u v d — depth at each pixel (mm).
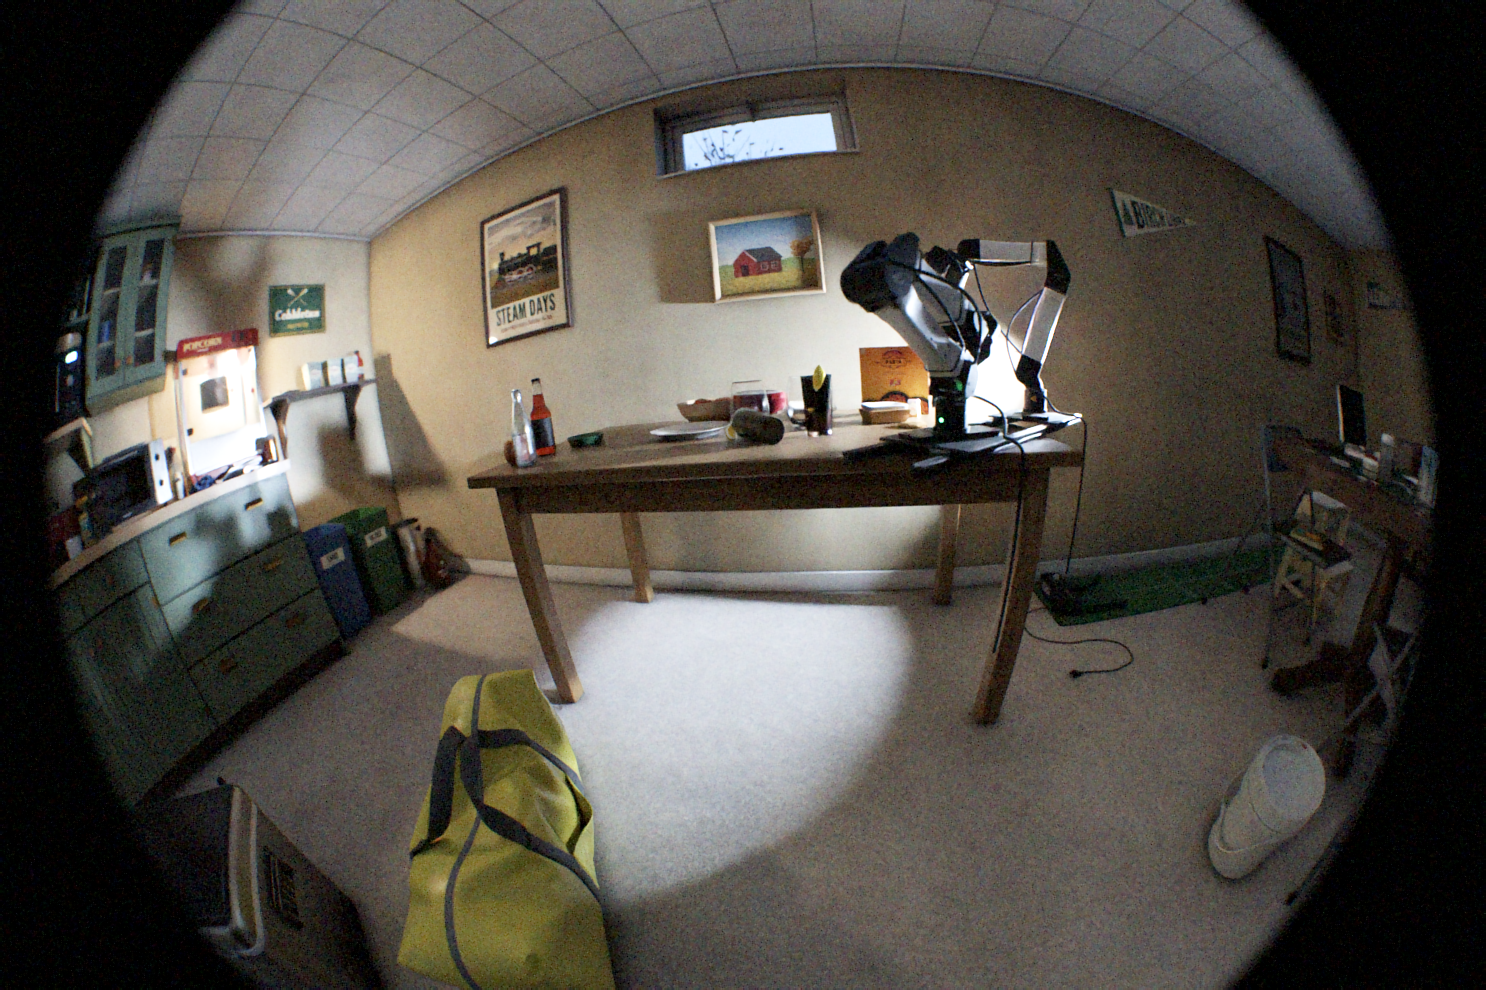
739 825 760
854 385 1505
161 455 496
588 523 1900
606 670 1344
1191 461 1230
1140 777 562
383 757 831
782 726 1057
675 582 1879
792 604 1679
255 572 885
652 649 1456
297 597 1088
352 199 1222
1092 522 1434
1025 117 1011
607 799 833
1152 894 272
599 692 1233
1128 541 1410
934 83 1056
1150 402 1231
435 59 647
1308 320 681
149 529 392
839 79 1140
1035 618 1310
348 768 741
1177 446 1237
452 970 201
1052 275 771
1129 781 570
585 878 508
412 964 180
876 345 1446
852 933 473
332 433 1688
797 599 1712
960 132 1113
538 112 1208
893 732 974
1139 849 393
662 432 1217
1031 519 758
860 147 1225
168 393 593
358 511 1816
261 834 214
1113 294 1157
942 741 906
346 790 661
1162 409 1220
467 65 754
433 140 1113
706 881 622
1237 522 1203
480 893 336
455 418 1904
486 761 622
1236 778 324
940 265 966
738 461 800
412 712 1052
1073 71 752
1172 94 530
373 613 1680
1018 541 779
